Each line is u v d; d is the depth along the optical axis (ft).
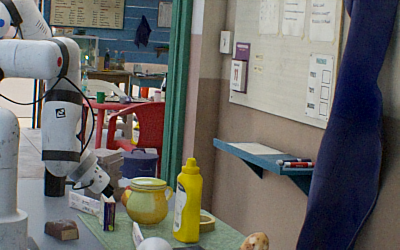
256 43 8.519
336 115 6.177
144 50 31.147
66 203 6.295
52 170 5.026
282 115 7.905
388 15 6.054
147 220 5.673
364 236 6.492
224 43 9.255
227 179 9.318
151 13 31.016
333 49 6.966
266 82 8.269
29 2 5.768
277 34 8.029
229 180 9.261
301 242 6.087
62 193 6.516
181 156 9.933
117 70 29.613
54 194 6.461
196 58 9.514
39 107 29.834
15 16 5.704
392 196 6.122
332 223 6.309
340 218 6.343
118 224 5.723
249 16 8.703
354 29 6.118
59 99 4.944
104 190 5.271
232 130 9.204
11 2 5.652
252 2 8.632
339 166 6.231
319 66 7.192
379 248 6.271
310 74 7.353
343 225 6.362
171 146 10.034
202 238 5.517
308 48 7.408
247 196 8.768
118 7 30.358
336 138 6.188
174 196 6.901
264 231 8.334
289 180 7.818
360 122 6.238
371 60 6.143
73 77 5.010
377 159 6.277
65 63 4.834
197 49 9.487
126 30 30.700
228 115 9.325
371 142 6.279
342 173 6.261
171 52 10.151
